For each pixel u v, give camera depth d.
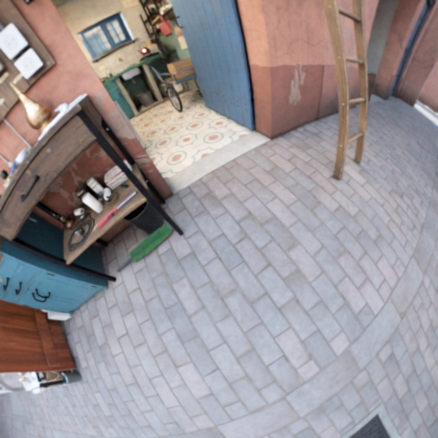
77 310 0.971
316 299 0.692
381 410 0.257
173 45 1.401
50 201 0.643
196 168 1.230
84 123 0.310
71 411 0.581
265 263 0.830
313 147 1.080
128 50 1.359
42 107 0.267
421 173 0.711
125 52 1.367
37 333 0.648
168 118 1.804
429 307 0.389
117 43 1.160
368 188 0.833
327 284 0.704
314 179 0.960
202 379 0.655
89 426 0.519
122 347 0.799
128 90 2.029
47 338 0.698
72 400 0.637
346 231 0.777
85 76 0.332
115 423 0.552
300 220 0.877
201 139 1.394
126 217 0.920
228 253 0.896
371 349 0.487
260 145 1.195
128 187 0.717
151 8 0.667
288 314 0.702
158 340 0.782
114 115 0.558
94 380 0.721
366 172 0.884
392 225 0.693
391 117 1.095
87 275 0.852
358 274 0.671
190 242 0.977
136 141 0.726
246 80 0.857
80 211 0.721
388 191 0.779
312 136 1.133
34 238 0.552
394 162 0.843
